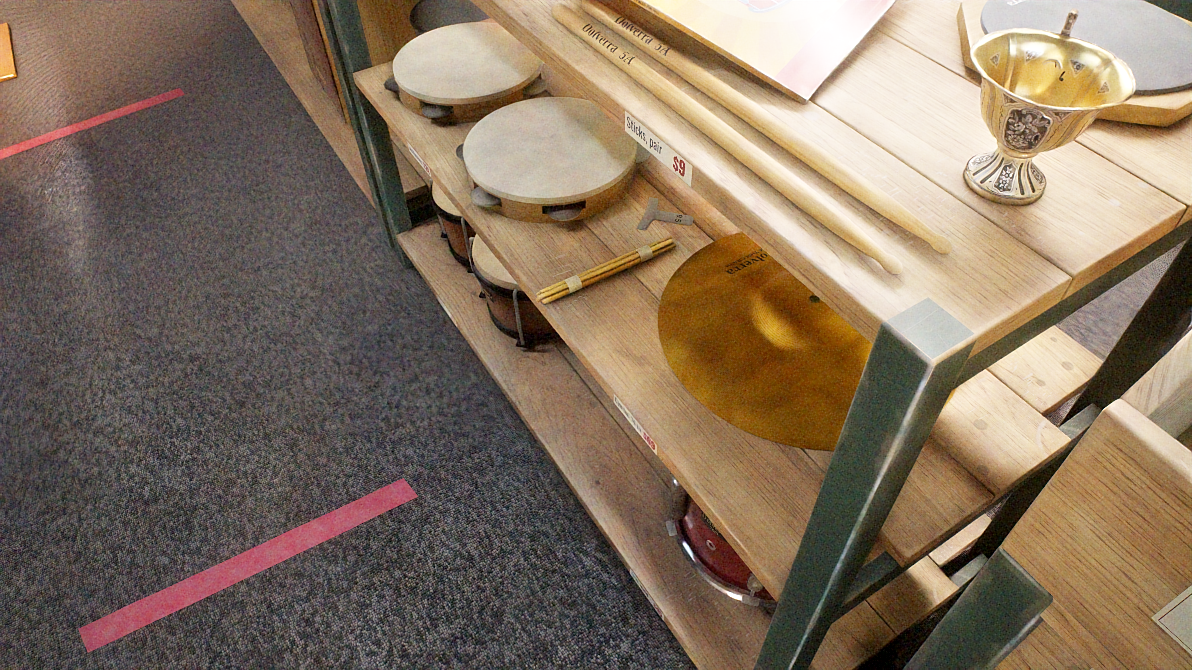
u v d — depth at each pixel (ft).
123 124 7.034
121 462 4.608
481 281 4.426
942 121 1.898
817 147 1.760
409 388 4.924
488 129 3.795
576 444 4.222
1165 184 1.721
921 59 2.093
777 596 2.414
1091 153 1.802
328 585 4.073
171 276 5.668
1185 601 1.129
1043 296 1.506
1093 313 5.188
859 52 2.122
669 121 1.923
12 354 5.204
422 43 4.379
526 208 3.505
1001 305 1.489
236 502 4.412
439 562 4.145
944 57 2.098
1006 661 2.320
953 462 2.672
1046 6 2.124
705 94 1.999
